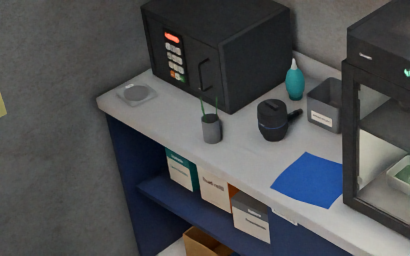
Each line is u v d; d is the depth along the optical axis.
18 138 2.387
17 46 2.255
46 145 2.474
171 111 2.466
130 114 2.455
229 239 2.602
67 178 2.592
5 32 2.209
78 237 2.739
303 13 2.503
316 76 2.570
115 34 2.492
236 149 2.334
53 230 2.642
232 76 2.379
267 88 2.526
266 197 2.200
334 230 2.096
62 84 2.422
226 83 2.376
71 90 2.456
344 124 1.978
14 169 2.423
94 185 2.692
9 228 2.503
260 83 2.489
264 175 2.252
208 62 2.379
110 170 2.718
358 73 1.853
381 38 1.796
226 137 2.374
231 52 2.331
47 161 2.503
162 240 3.023
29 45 2.282
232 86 2.397
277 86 2.560
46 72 2.362
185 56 2.437
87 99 2.517
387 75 1.798
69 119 2.497
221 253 3.032
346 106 1.939
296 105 2.487
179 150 2.361
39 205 2.553
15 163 2.417
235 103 2.441
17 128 2.369
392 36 1.802
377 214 2.083
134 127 2.458
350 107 1.932
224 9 2.435
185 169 2.715
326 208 2.154
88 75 2.480
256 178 2.243
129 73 2.600
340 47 2.479
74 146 2.558
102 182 2.714
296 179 2.239
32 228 2.572
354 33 1.812
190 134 2.385
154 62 2.554
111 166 2.714
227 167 2.277
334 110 2.329
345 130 1.988
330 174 2.254
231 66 2.357
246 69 2.412
